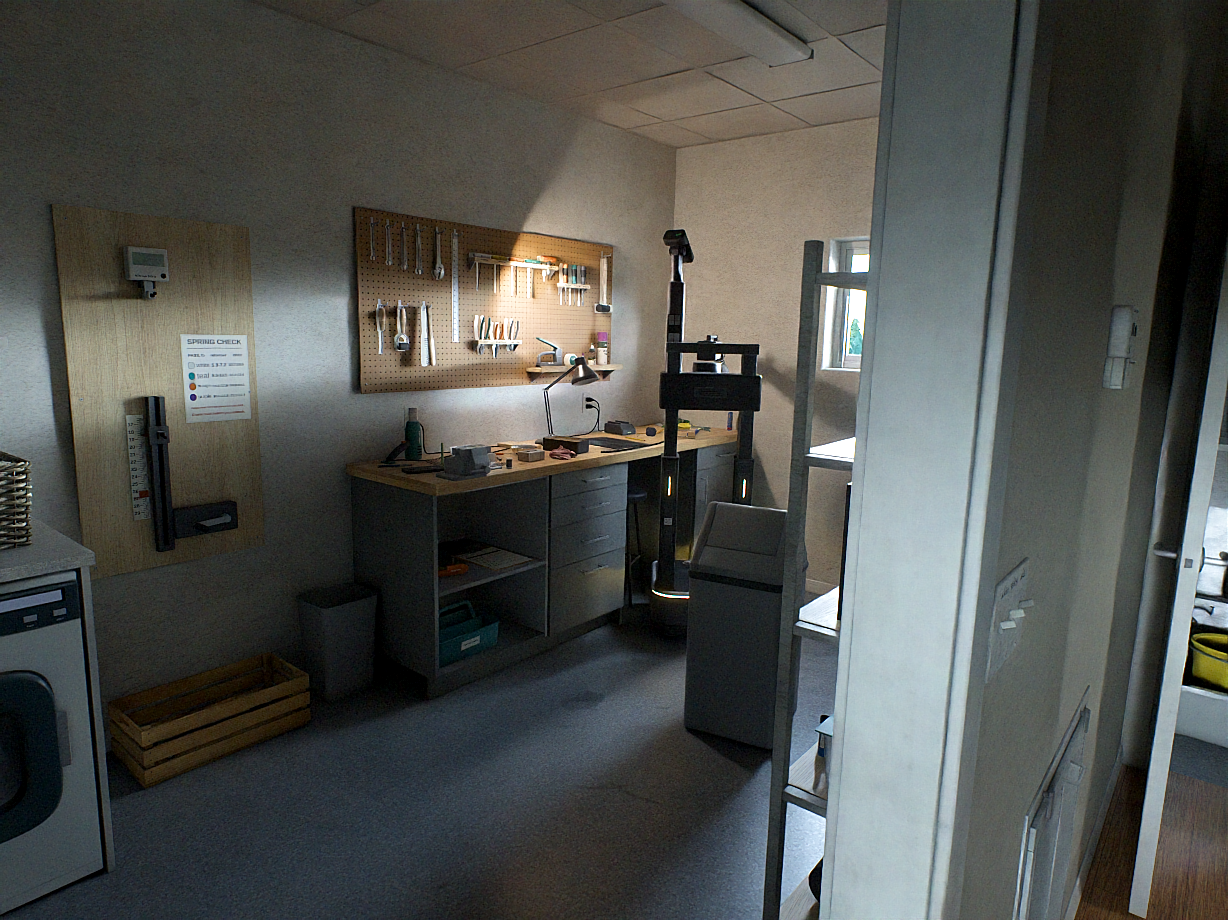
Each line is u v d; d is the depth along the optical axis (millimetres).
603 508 3660
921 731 771
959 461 720
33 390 2370
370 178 3164
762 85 3511
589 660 3474
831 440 4305
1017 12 655
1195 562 1828
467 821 2320
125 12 2436
